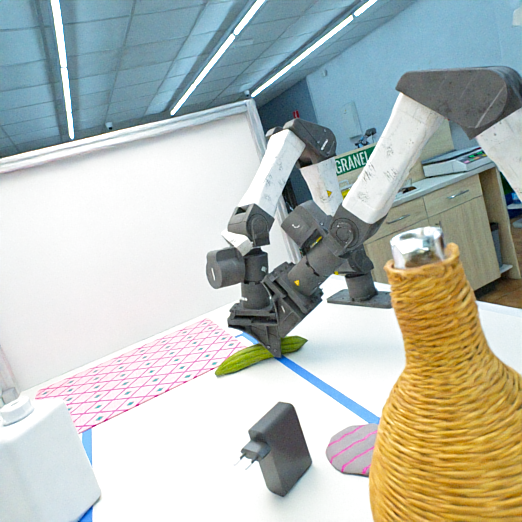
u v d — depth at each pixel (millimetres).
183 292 1327
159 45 3983
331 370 760
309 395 704
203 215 1339
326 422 621
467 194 2884
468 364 296
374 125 6592
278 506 498
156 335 1289
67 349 1213
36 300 1179
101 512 589
